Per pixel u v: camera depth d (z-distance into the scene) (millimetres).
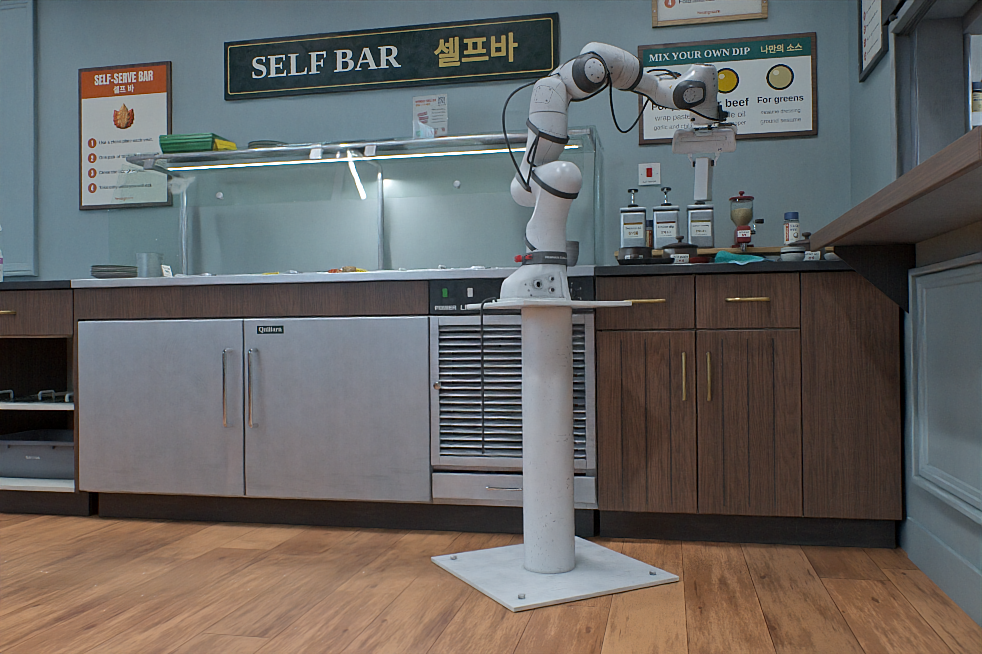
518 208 3436
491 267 3457
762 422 2530
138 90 3784
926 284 2236
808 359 2504
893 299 2365
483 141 3152
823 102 3194
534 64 3402
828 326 2493
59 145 3883
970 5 2216
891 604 2017
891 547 2523
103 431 2987
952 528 2073
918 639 1789
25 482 3151
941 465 2152
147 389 2951
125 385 2970
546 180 2242
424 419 2742
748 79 3239
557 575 2239
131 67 3792
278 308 2858
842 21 3182
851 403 2479
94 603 2087
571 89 2339
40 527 2918
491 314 2938
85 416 3002
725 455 2552
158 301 2952
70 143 3871
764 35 3240
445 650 1758
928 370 2251
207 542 2688
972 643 1762
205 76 3731
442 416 2742
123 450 2970
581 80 2291
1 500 3169
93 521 3005
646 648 1757
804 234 2853
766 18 3233
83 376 3005
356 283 2800
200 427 2908
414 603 2065
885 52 2622
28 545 2669
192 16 3746
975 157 1126
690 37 3298
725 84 3257
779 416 2520
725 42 3258
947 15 2286
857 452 2474
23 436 3504
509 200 3443
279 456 2846
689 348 2576
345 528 2862
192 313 2925
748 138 3240
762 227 3238
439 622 1928
